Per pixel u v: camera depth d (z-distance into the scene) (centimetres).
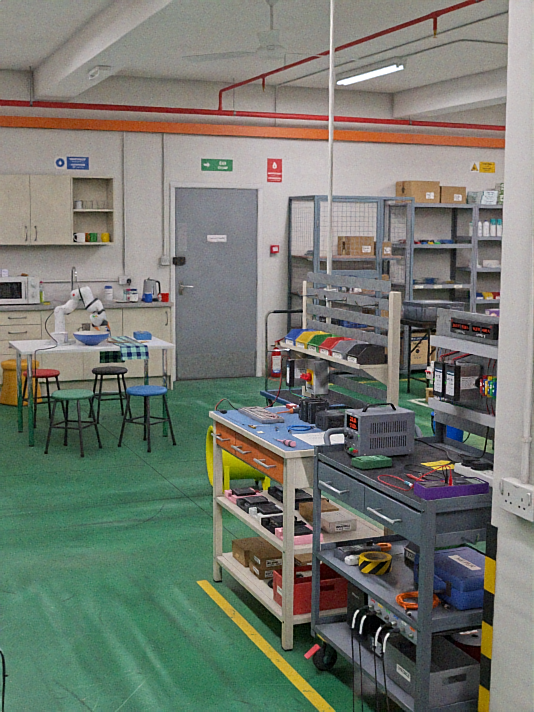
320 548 395.7
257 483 652.5
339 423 423.3
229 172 1077.9
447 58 898.4
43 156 1001.9
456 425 374.0
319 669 377.3
